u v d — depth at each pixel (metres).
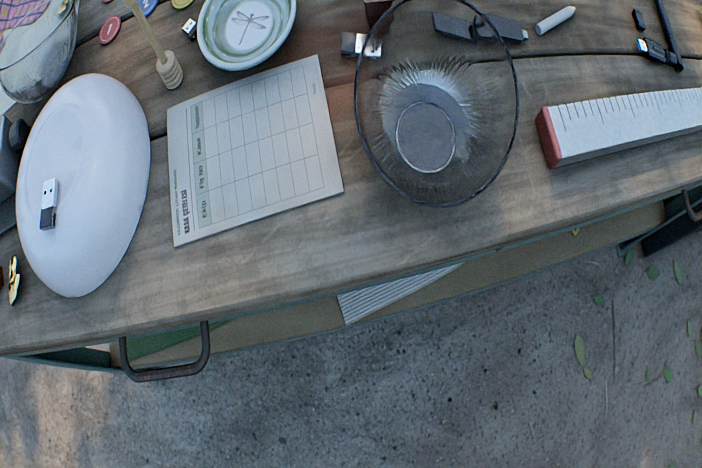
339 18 0.361
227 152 0.331
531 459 0.992
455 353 1.058
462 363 1.053
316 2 0.365
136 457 0.985
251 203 0.321
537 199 0.325
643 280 1.093
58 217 0.270
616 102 0.326
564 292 1.089
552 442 0.999
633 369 1.034
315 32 0.358
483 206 0.324
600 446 0.988
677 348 1.040
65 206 0.271
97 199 0.279
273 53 0.329
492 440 1.008
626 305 1.077
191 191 0.324
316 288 0.312
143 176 0.319
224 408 1.026
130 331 0.310
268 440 1.011
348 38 0.347
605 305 1.079
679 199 0.824
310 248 0.316
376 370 1.050
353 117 0.339
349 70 0.349
